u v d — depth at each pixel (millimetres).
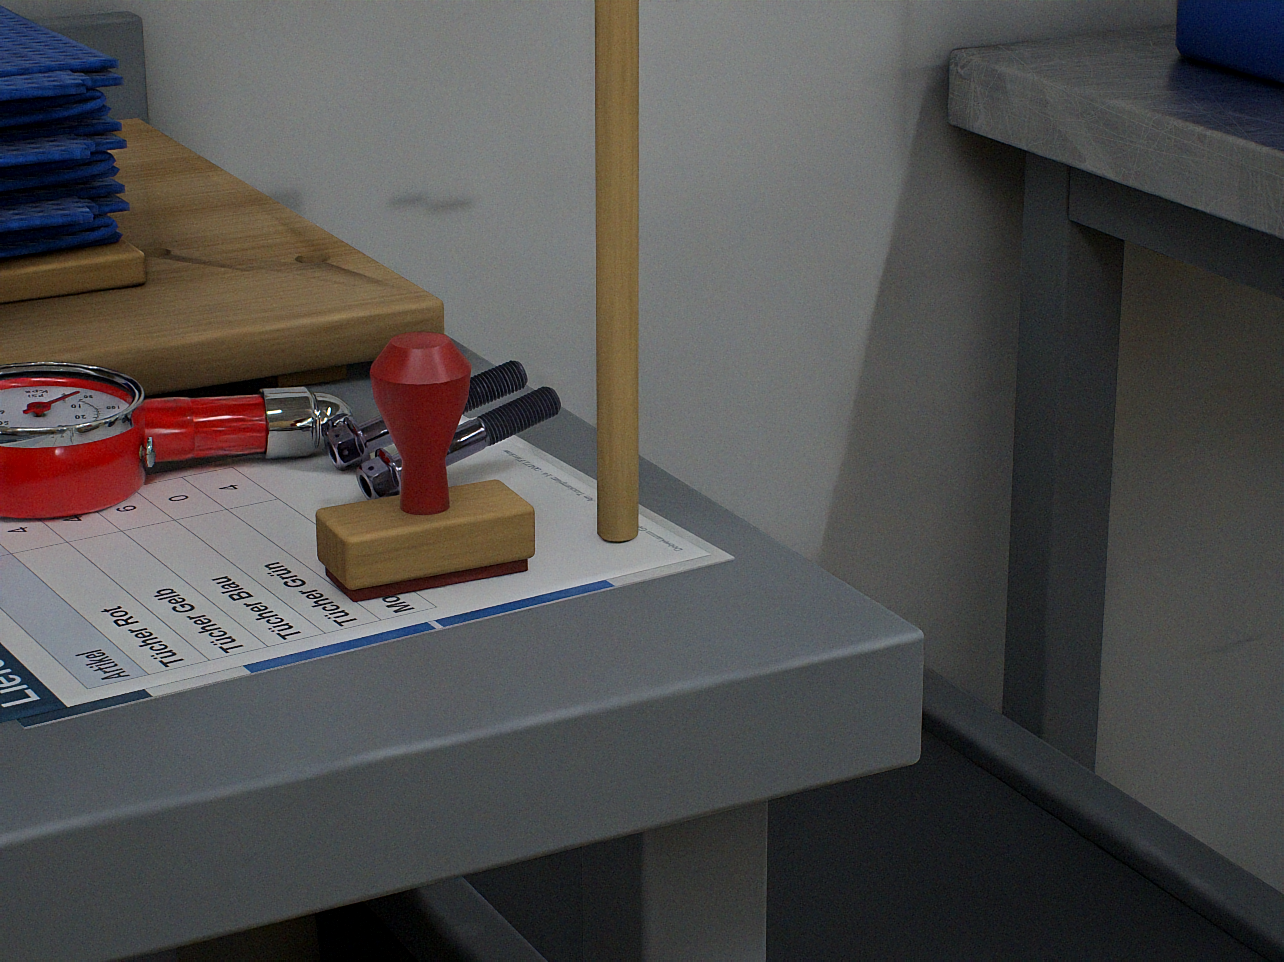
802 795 1308
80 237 960
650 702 711
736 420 1503
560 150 1403
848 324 1519
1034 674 1556
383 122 1353
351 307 941
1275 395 1683
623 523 803
